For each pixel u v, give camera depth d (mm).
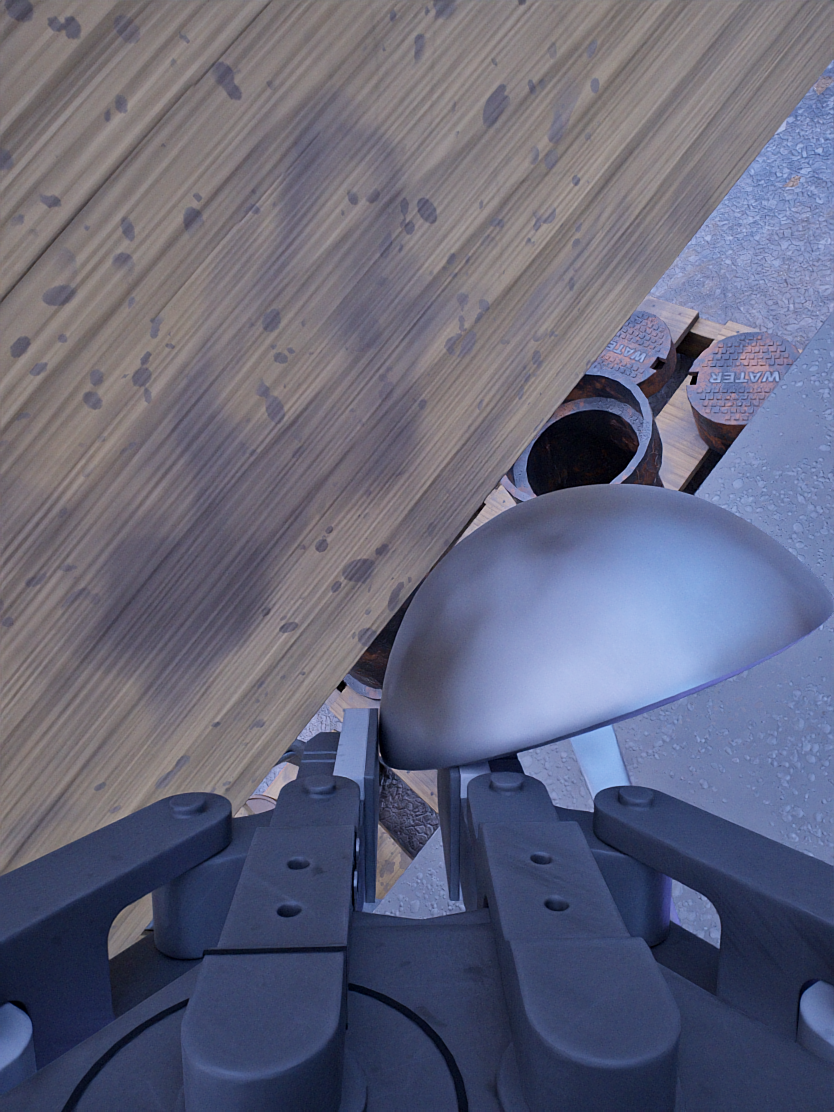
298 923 75
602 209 287
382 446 269
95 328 186
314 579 278
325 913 77
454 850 127
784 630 121
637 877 108
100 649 231
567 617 122
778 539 466
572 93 251
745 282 1594
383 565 299
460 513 316
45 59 154
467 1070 64
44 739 232
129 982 102
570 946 68
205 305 202
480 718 123
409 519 297
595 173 275
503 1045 67
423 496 296
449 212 241
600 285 307
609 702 115
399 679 143
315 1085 56
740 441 504
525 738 119
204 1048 56
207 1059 55
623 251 307
